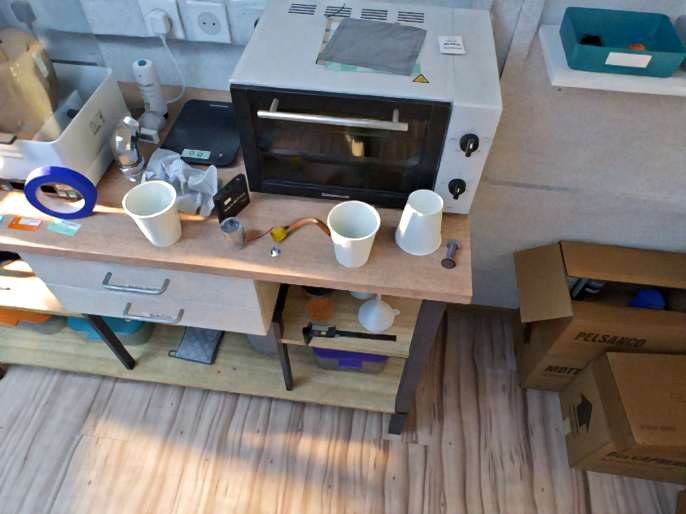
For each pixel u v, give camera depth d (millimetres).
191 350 1471
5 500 1429
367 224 851
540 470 1501
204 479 1472
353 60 798
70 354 1487
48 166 846
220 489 1455
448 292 831
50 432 1553
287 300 1229
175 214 849
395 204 922
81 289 1013
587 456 1399
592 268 1389
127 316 1010
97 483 1461
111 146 932
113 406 1609
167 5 1010
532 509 1433
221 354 1494
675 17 937
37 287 1244
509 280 1672
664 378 1287
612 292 1605
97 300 1042
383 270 858
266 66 792
